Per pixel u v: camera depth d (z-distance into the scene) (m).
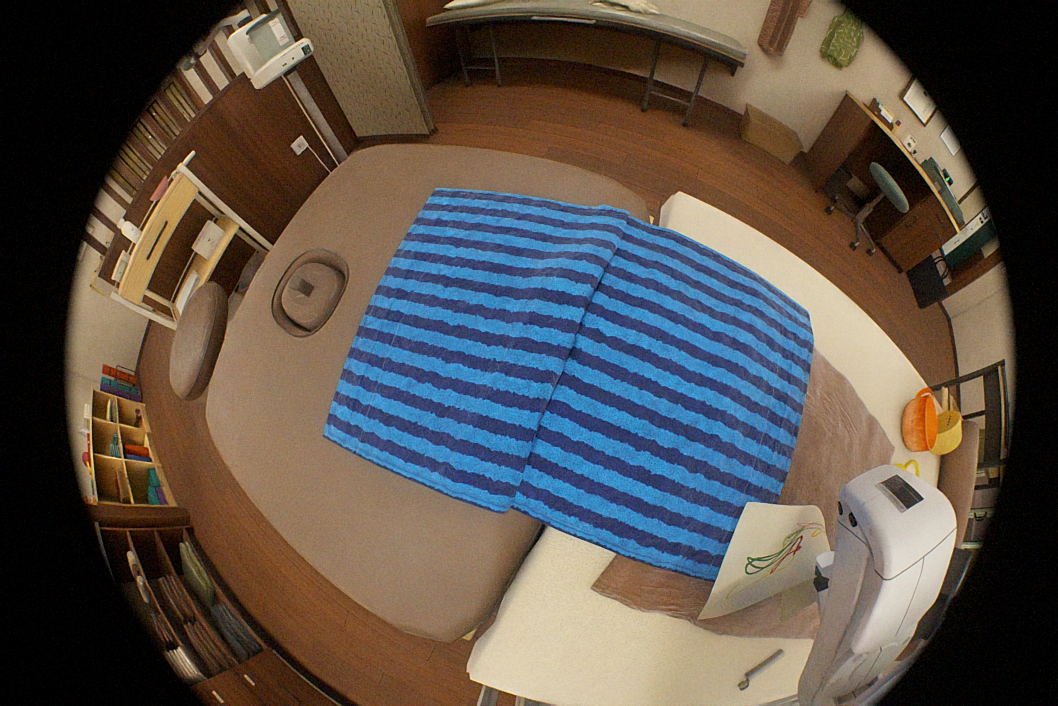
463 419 0.272
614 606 0.224
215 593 0.523
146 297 0.390
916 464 0.203
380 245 0.341
